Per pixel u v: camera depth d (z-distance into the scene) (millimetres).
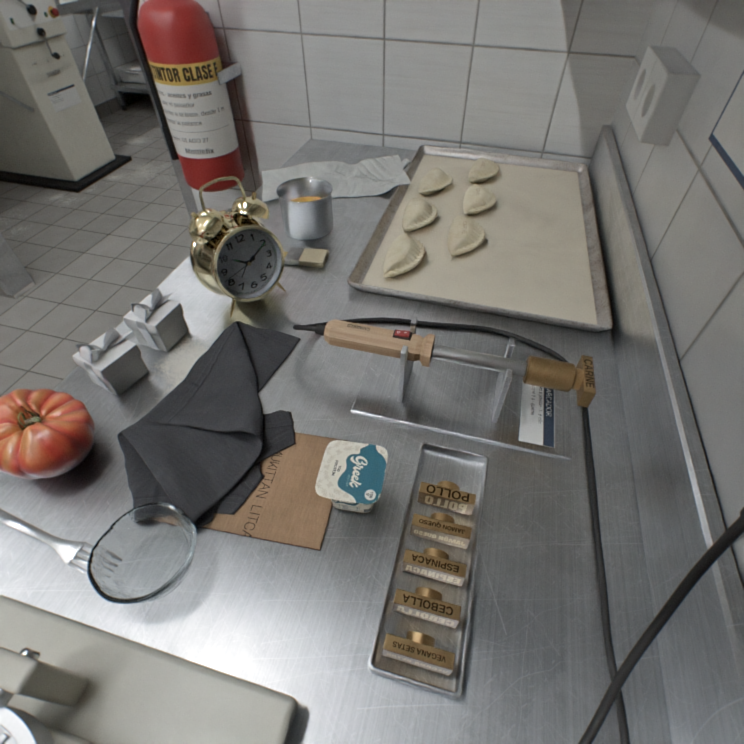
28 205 2727
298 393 553
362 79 1040
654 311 513
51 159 2811
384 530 433
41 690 277
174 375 572
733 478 342
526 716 333
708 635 305
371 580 401
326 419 526
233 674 350
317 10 967
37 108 2575
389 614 379
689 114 561
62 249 2386
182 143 1087
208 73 999
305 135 1171
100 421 520
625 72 903
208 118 1051
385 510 448
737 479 337
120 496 455
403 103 1054
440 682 345
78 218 2620
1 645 336
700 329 434
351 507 433
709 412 391
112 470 475
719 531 332
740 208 406
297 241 799
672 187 570
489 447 501
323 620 378
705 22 567
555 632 372
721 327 399
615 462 488
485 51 940
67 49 2658
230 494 451
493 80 973
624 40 868
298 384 563
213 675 325
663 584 373
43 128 2662
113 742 298
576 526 437
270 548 420
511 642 367
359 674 351
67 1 2704
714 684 290
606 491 463
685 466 377
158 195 2833
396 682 347
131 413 529
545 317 629
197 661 356
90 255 2348
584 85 936
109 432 509
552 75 939
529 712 335
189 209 1442
